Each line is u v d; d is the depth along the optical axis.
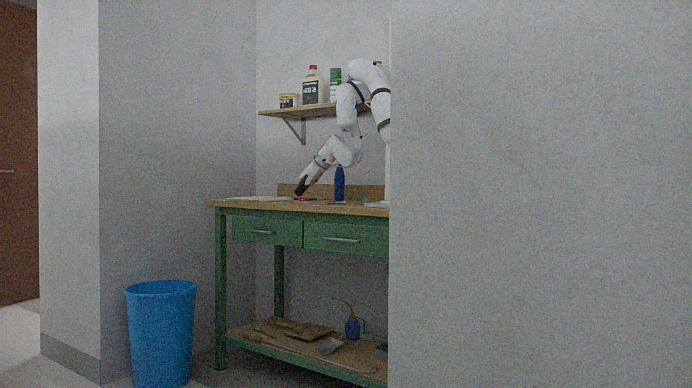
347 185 2.472
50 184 2.491
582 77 0.809
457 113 0.945
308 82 2.485
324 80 2.600
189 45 2.542
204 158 2.635
